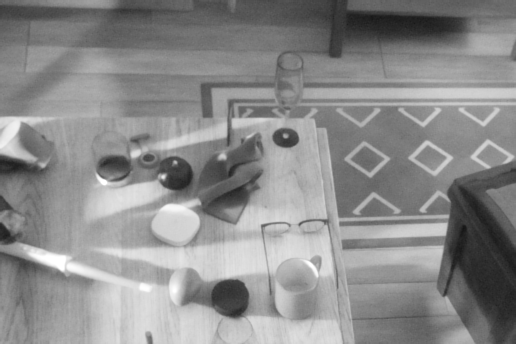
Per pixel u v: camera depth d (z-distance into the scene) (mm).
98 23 3039
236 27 3133
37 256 1639
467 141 3015
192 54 3033
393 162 2915
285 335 1669
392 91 3082
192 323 1652
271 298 1706
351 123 2975
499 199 2248
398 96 3074
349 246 2714
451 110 3079
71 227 1718
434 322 2626
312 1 3265
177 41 3053
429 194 2868
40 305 1622
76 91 2868
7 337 1579
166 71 2974
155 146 1853
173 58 3009
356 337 2557
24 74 2871
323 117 2969
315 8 3248
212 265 1724
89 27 3023
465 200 2301
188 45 3051
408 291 2668
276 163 1880
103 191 1774
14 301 1618
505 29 3352
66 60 2930
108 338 1609
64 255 1684
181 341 1629
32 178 1763
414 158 2938
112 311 1638
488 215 2224
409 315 2625
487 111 3104
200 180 1823
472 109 3098
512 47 3306
